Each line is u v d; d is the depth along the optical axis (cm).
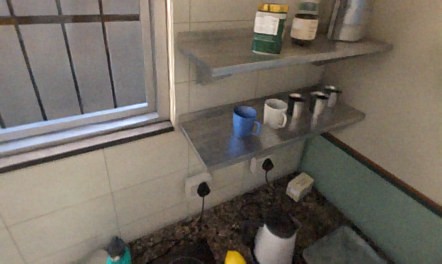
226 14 72.4
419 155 79.5
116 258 68.3
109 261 71.0
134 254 90.7
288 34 87.0
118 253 68.3
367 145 95.5
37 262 77.9
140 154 79.2
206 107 84.1
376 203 95.6
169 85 77.6
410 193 83.7
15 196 65.3
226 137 74.3
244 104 91.5
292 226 82.1
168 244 94.6
